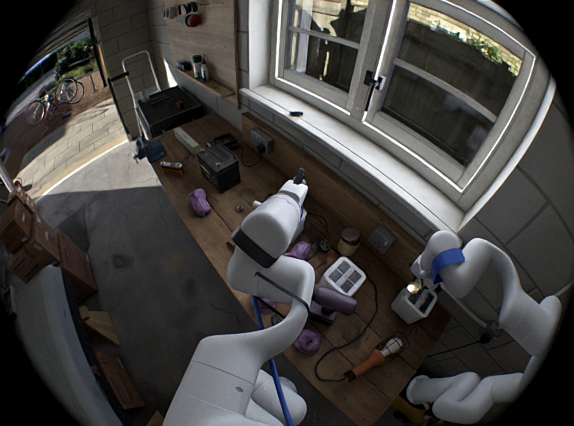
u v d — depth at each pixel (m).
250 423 0.162
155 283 1.672
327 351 0.719
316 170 1.002
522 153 0.365
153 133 1.531
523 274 0.447
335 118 0.994
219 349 0.221
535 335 0.184
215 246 0.951
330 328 0.773
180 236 1.967
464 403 0.296
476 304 0.657
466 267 0.363
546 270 0.358
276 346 0.251
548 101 0.228
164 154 1.281
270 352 0.248
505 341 0.552
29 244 0.852
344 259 0.830
